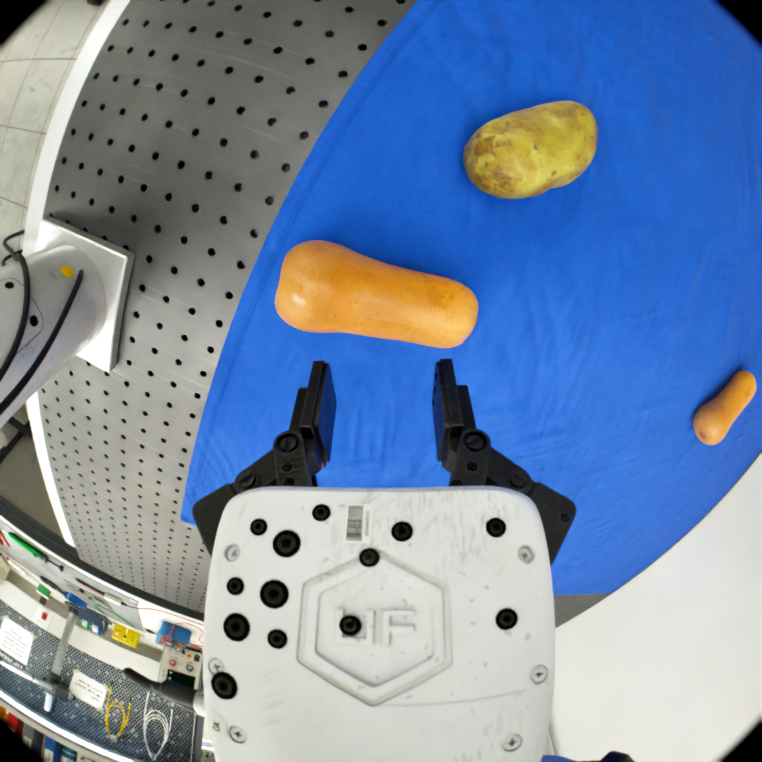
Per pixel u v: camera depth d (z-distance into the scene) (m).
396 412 0.299
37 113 0.488
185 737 0.571
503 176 0.165
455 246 0.228
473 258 0.233
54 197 0.165
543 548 0.083
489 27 0.138
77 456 0.310
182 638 0.592
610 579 0.625
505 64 0.155
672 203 0.204
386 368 0.276
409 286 0.198
